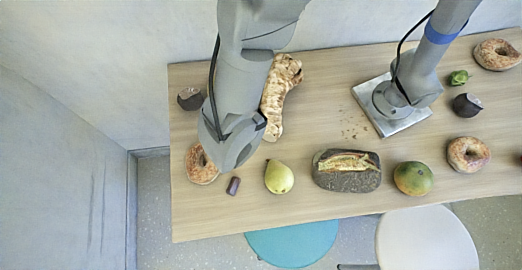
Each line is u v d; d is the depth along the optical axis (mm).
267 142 651
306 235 855
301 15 642
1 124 638
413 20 711
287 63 627
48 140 764
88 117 949
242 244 1263
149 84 816
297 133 662
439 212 894
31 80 725
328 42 749
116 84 793
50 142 771
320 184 600
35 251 686
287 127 666
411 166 582
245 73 307
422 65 500
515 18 783
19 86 696
